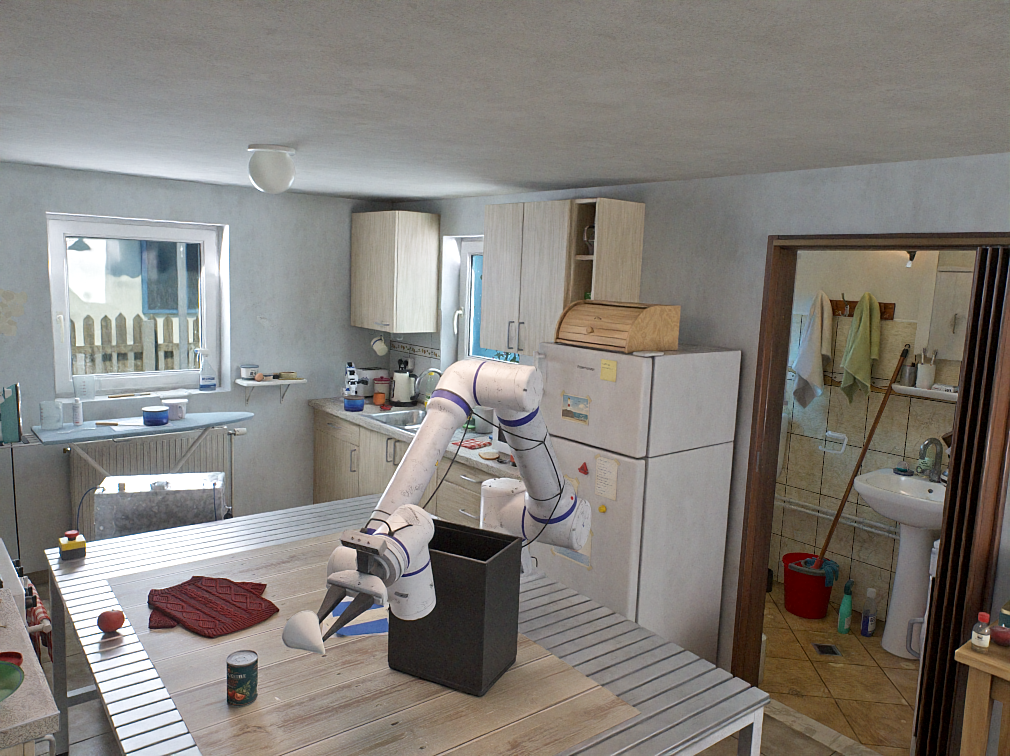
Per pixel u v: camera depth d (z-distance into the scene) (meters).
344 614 1.361
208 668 1.827
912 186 2.491
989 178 2.322
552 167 2.962
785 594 3.973
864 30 1.229
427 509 3.845
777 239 2.819
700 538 2.967
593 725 1.658
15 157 3.399
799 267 4.140
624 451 2.694
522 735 1.612
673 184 3.226
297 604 2.182
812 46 1.320
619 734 1.632
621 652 1.983
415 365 4.878
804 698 3.147
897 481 3.667
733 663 3.115
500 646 1.810
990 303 2.242
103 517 2.852
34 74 1.777
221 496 2.970
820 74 1.496
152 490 2.895
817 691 3.205
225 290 4.419
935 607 2.373
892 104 1.724
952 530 2.366
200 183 4.193
